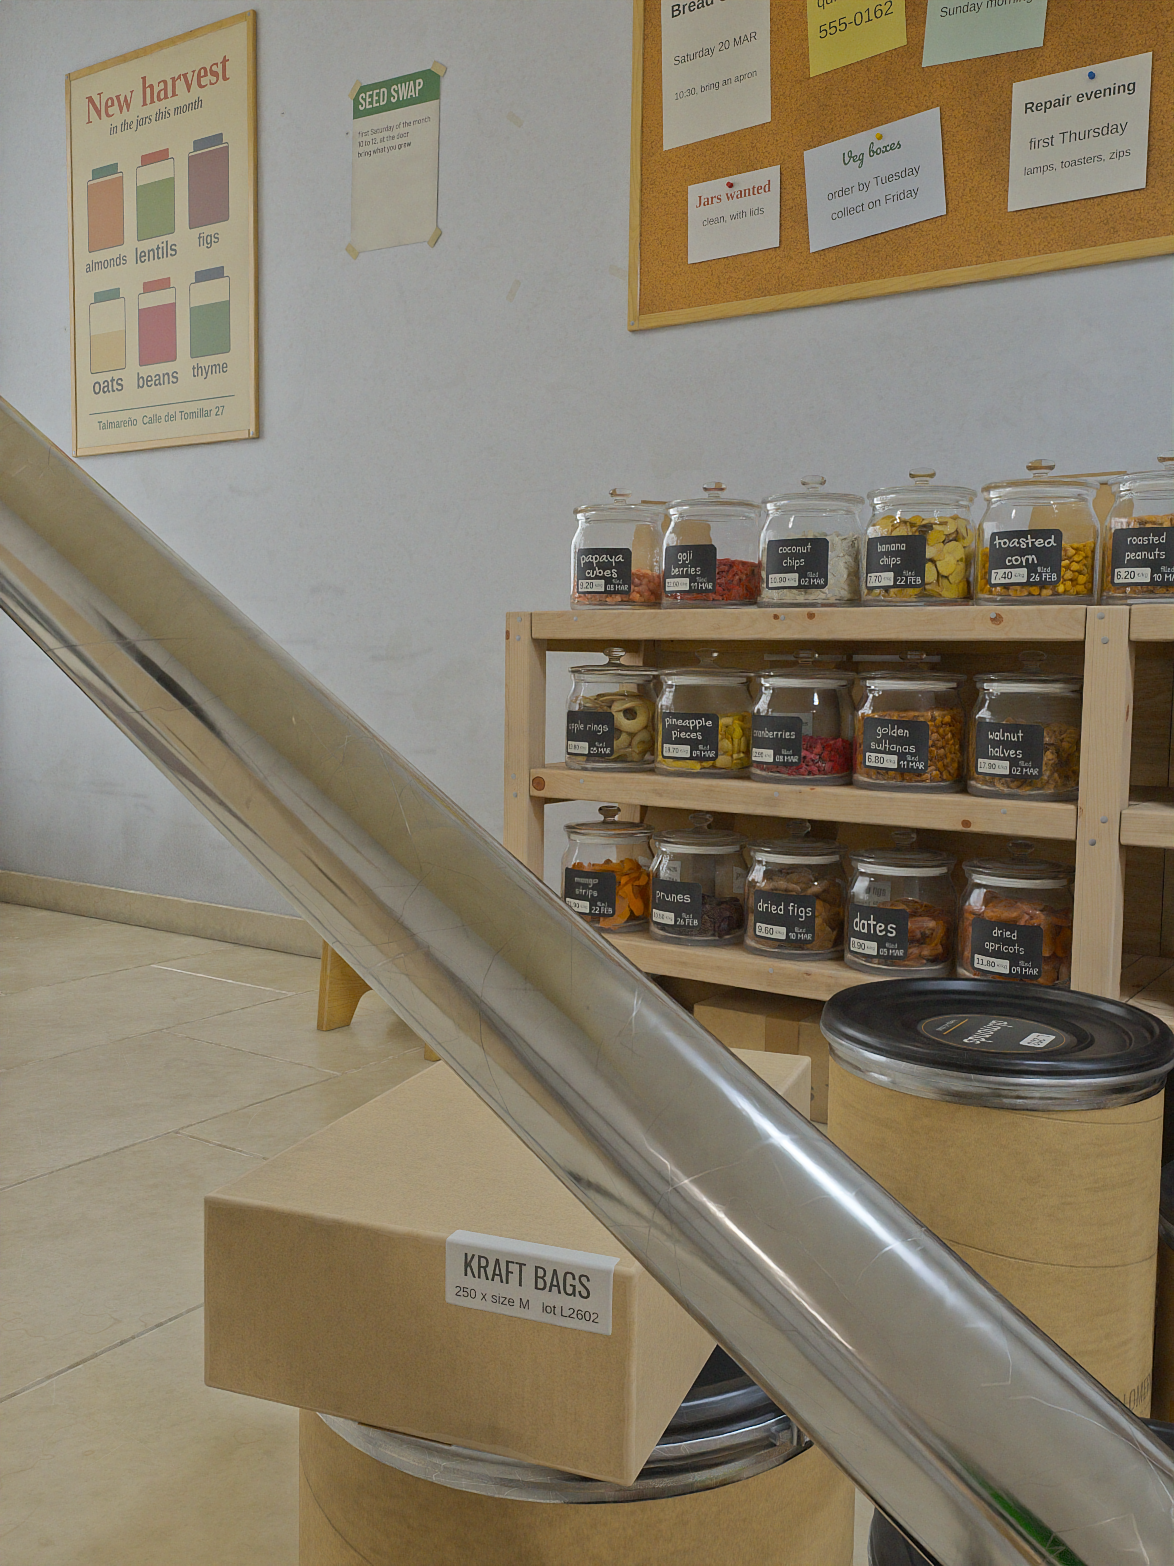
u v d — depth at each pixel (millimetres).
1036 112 1915
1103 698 1558
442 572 2562
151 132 2917
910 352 2044
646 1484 673
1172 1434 988
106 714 409
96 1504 992
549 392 2406
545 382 2409
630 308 2292
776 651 2065
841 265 2086
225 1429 1089
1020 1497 264
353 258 2636
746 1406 681
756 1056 920
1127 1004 1479
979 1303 287
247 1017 2322
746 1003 1930
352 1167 710
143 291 2961
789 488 2164
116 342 3019
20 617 422
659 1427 634
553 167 2375
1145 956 1891
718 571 1860
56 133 3104
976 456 1999
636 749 1986
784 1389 290
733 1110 308
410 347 2573
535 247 2405
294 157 2708
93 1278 1347
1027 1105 1272
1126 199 1859
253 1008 2381
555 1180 696
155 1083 1959
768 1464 700
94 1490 1009
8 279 3232
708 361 2230
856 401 2095
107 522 421
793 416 2153
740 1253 293
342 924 351
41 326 3175
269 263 2762
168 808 3027
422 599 2592
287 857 360
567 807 2435
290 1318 658
